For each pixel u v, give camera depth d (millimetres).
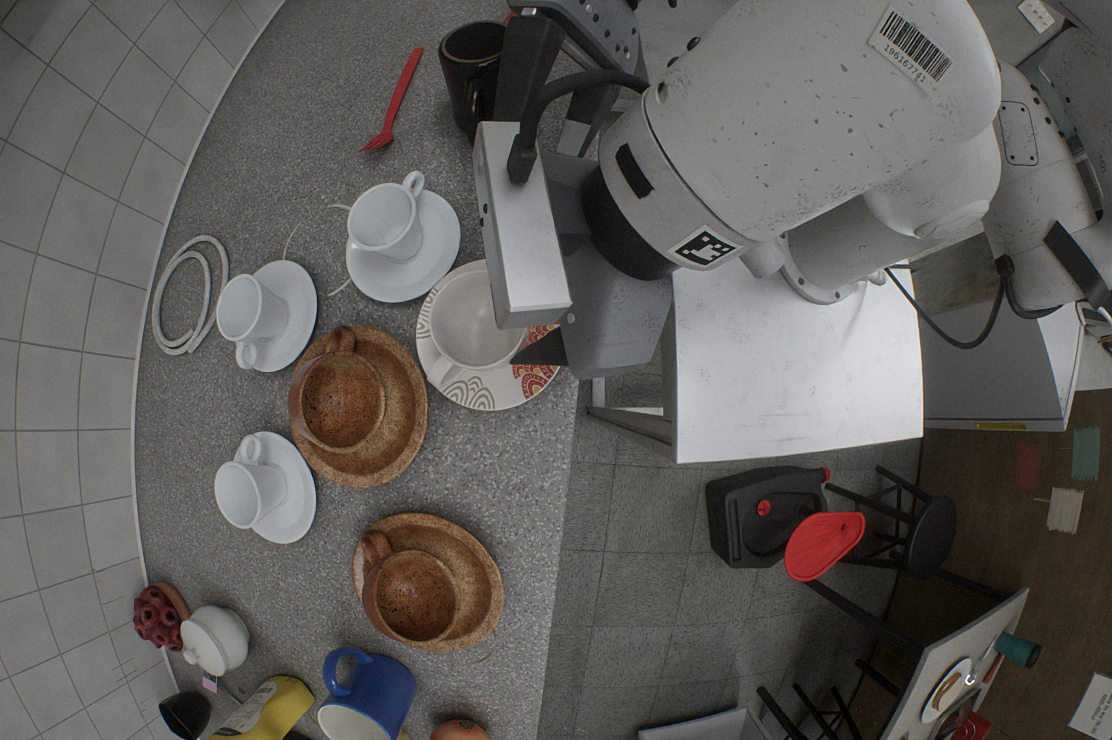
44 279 171
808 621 1158
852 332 368
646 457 1225
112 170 236
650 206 122
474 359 323
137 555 306
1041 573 431
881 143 65
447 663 317
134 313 329
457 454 339
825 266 323
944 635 757
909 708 431
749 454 355
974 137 53
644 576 1185
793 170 85
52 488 180
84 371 247
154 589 284
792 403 360
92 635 174
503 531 332
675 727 1038
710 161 98
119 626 229
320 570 325
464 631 306
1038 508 533
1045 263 94
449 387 329
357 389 327
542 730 1112
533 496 336
